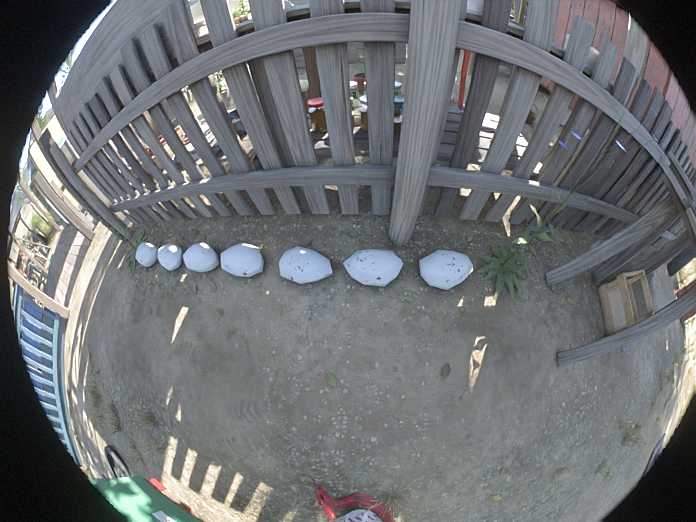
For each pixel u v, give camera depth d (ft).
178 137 1.676
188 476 1.192
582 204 2.018
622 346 1.026
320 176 2.222
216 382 2.026
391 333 2.331
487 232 2.901
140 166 1.901
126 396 1.615
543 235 1.890
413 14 0.679
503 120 1.477
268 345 2.285
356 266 2.365
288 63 1.194
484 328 2.281
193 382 1.988
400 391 2.022
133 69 0.677
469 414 1.820
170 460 1.256
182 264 2.835
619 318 1.960
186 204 2.775
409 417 1.874
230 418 1.816
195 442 1.551
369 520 1.059
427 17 0.648
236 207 2.858
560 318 2.208
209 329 2.354
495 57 0.939
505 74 7.898
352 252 2.824
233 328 2.362
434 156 1.991
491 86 1.224
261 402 1.954
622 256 1.620
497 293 2.449
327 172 2.169
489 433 1.663
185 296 2.573
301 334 2.350
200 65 0.963
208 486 1.191
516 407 1.763
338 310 2.476
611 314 1.900
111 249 3.144
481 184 2.123
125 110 0.988
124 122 1.110
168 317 2.405
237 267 2.413
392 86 1.390
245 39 0.883
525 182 1.989
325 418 1.894
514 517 0.792
